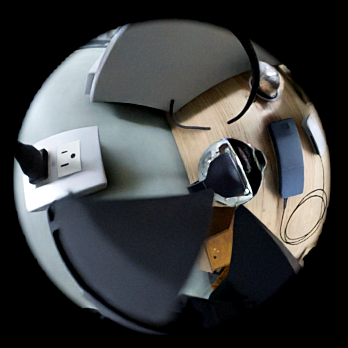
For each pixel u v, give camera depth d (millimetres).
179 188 213
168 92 121
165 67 64
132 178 144
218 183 98
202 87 117
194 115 175
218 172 95
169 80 92
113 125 131
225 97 115
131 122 158
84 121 91
